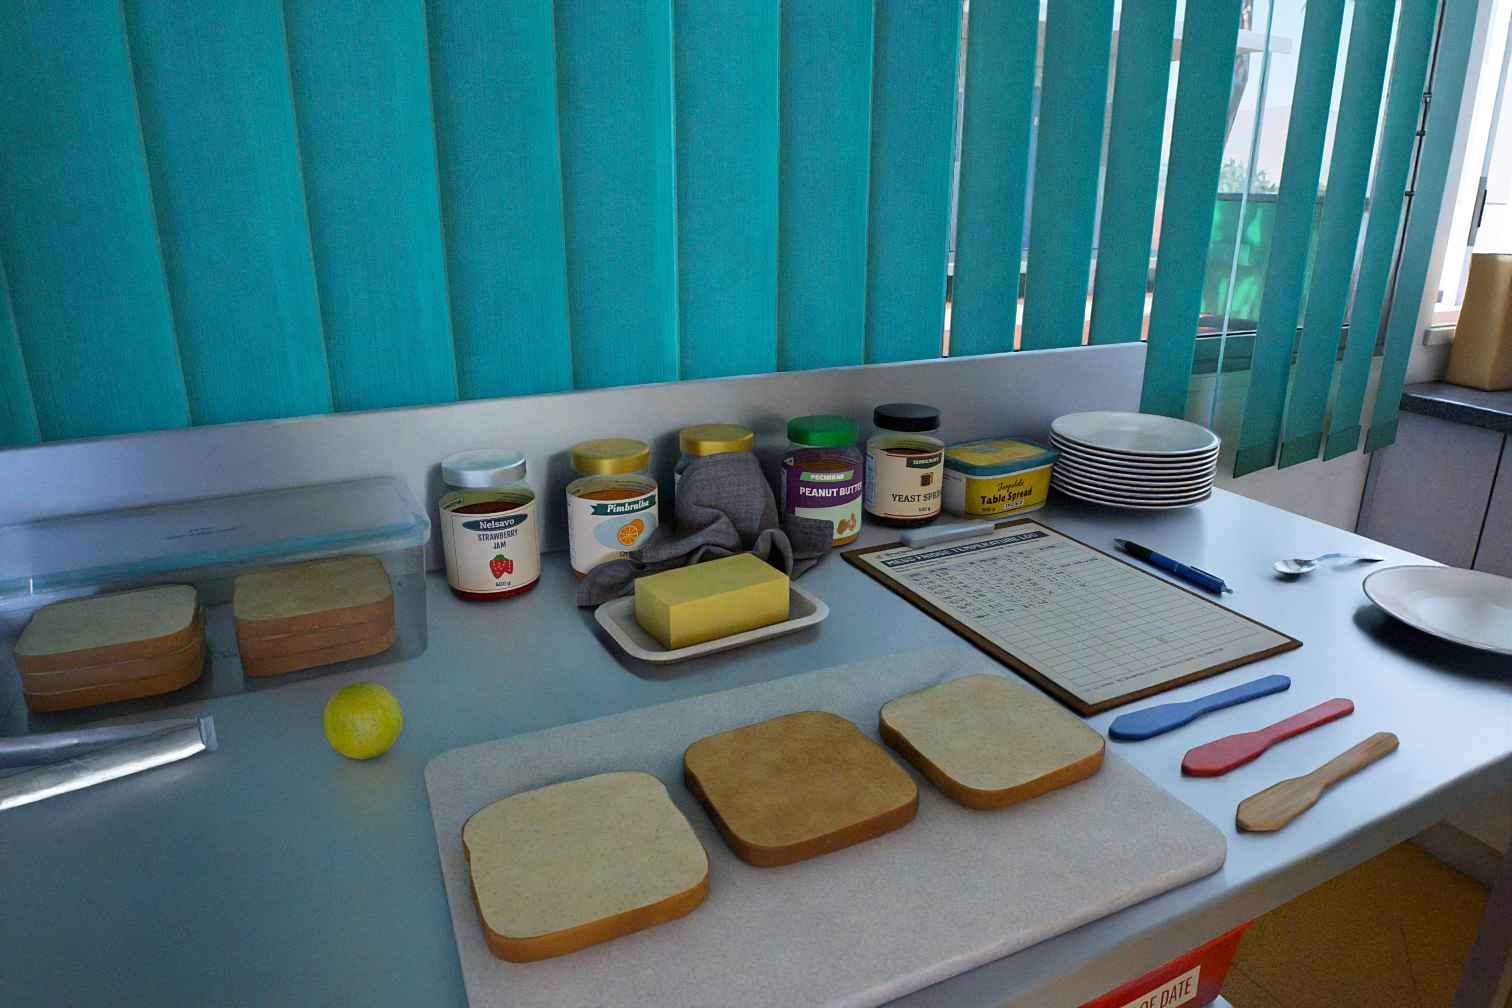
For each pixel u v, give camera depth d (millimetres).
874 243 1042
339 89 778
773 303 1027
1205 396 1488
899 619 764
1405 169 1443
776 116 967
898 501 951
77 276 736
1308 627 750
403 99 809
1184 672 670
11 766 542
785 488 908
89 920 437
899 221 1058
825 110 982
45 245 716
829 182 1009
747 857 467
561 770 543
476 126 834
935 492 959
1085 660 688
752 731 561
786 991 393
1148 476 968
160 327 782
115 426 780
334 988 405
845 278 1055
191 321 776
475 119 832
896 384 1017
